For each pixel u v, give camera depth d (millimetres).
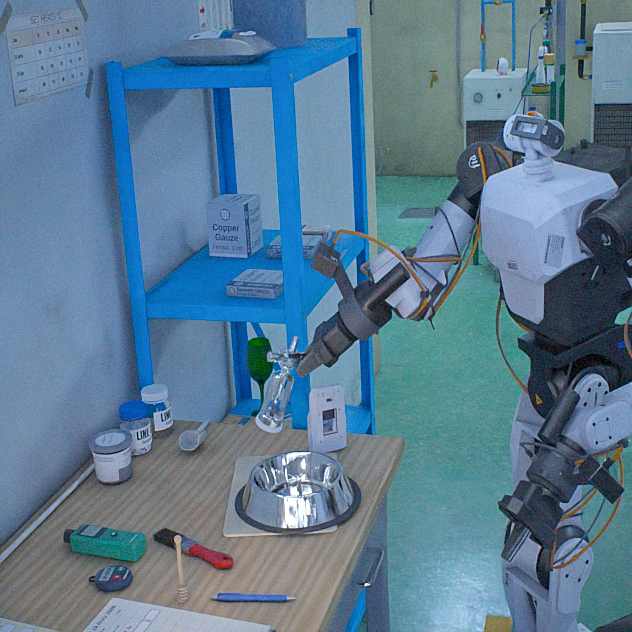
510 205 2077
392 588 3399
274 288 2412
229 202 2723
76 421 2267
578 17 8244
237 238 2728
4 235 1979
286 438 2326
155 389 2358
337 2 4131
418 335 5483
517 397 4705
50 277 2143
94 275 2321
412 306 1982
